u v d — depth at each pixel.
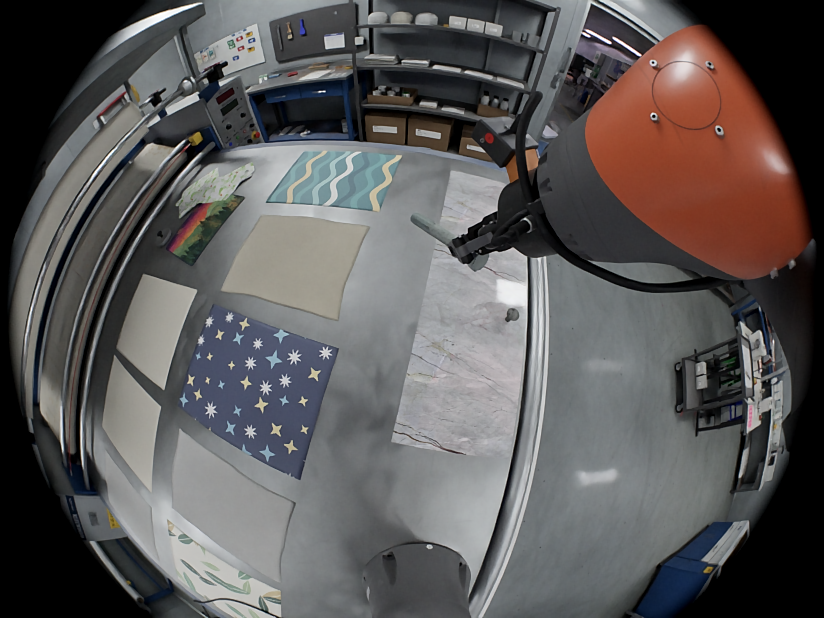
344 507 0.388
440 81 1.766
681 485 0.966
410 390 0.495
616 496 1.067
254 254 0.609
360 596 0.283
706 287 0.087
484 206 0.711
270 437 0.433
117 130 0.313
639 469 1.134
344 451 0.438
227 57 1.286
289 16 1.004
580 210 0.111
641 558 0.695
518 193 0.166
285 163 0.781
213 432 0.416
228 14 0.708
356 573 0.316
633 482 1.094
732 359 1.273
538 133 1.973
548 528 1.026
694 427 1.206
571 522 1.027
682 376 1.438
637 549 0.770
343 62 1.613
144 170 0.638
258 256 0.606
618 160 0.074
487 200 0.723
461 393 0.496
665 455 1.145
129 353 0.450
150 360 0.457
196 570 0.206
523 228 0.151
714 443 1.063
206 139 0.789
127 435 0.341
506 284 0.604
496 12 0.928
